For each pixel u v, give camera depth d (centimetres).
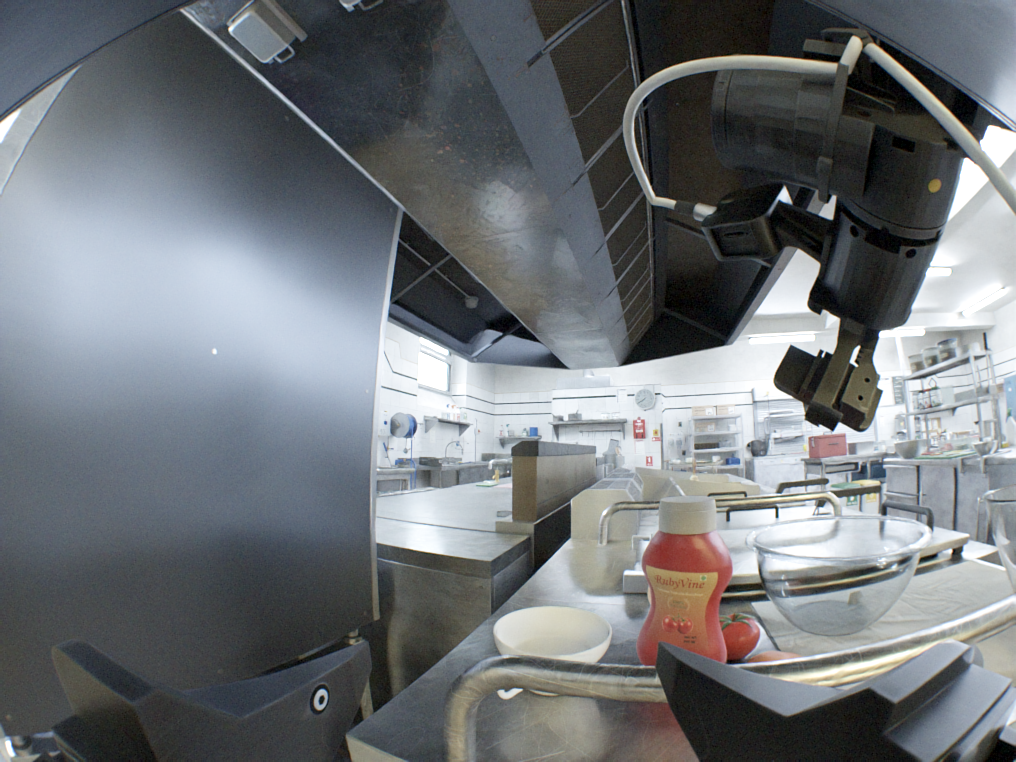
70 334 23.7
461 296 338.9
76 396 24.4
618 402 535.8
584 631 33.2
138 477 31.7
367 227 80.8
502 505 153.2
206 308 43.8
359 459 75.7
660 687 15.2
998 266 270.9
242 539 46.2
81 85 16.9
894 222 10.6
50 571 16.5
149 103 28.4
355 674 7.8
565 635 33.6
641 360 360.0
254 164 49.7
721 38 94.6
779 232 17.2
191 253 40.7
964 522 130.4
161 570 31.9
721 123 13.8
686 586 28.6
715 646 26.4
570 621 34.7
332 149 67.8
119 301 30.3
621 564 68.5
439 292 320.5
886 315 14.1
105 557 24.5
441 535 93.4
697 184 180.5
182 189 37.6
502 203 120.6
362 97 72.7
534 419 792.6
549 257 157.7
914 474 189.4
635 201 166.0
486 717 23.5
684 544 29.3
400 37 58.0
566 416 554.9
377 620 76.9
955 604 22.6
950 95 7.9
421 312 323.0
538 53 74.1
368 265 81.5
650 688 15.3
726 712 5.9
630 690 15.6
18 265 15.7
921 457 182.9
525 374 819.3
